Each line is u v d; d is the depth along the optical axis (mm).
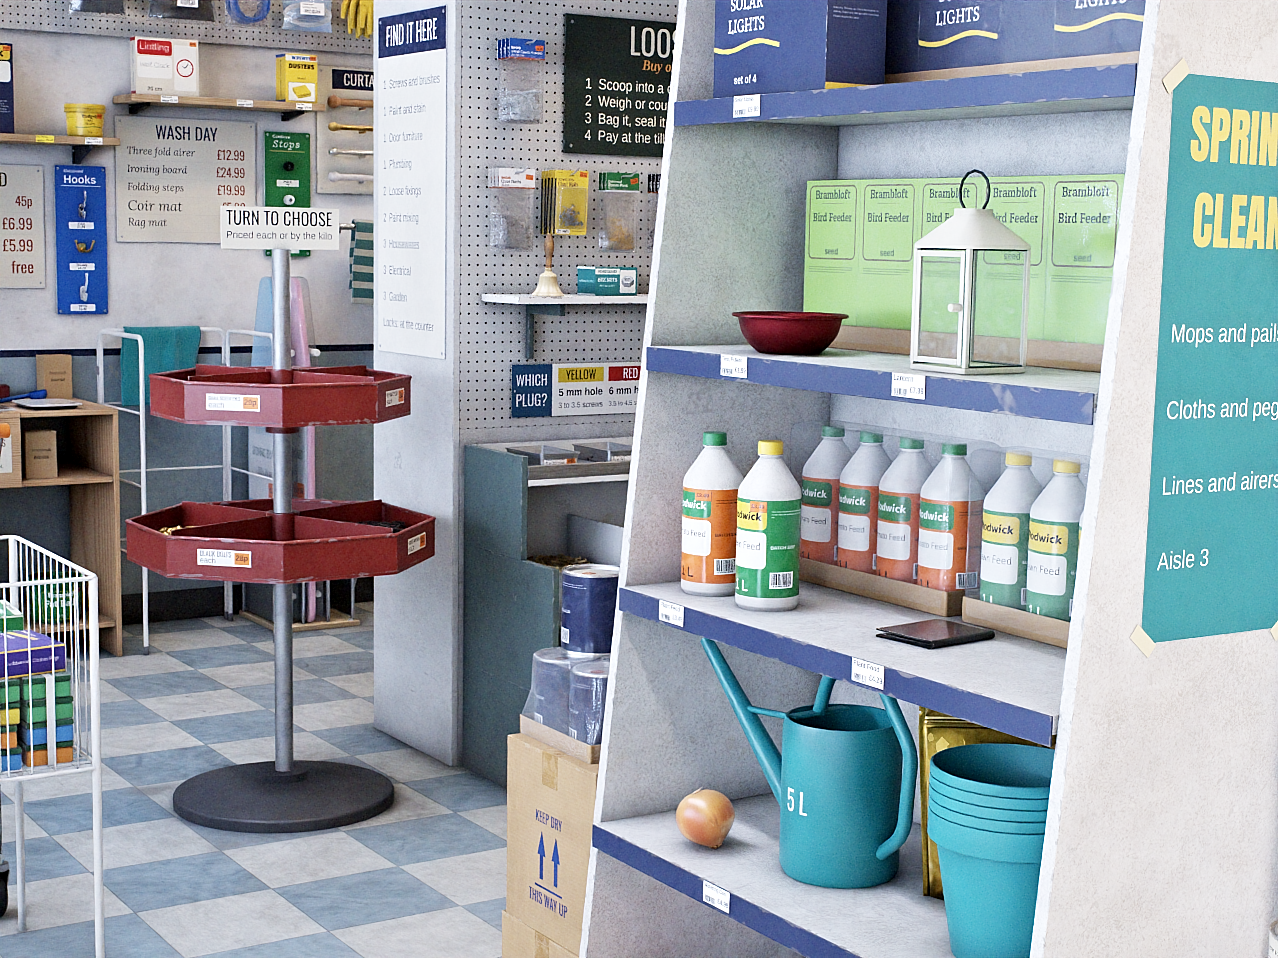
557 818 3055
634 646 2875
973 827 2276
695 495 2769
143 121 6771
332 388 4484
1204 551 2189
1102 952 2176
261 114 7009
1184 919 2246
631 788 2902
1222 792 2256
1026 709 2149
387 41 5252
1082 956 2159
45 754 3431
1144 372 2104
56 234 6650
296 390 4437
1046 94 2182
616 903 2912
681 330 2855
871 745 2579
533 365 5171
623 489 5358
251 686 6056
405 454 5310
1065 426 2604
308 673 6247
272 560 4413
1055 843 2118
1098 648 2116
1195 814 2235
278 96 6918
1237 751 2262
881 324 2768
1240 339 2180
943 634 2491
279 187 7065
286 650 4786
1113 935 2183
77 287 6710
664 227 2818
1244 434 2203
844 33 2567
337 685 6089
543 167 5123
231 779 4854
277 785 4777
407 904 4121
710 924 3014
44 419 6714
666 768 2933
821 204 2865
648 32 5239
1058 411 2138
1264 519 2238
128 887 4196
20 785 3886
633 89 5234
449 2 4952
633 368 5343
